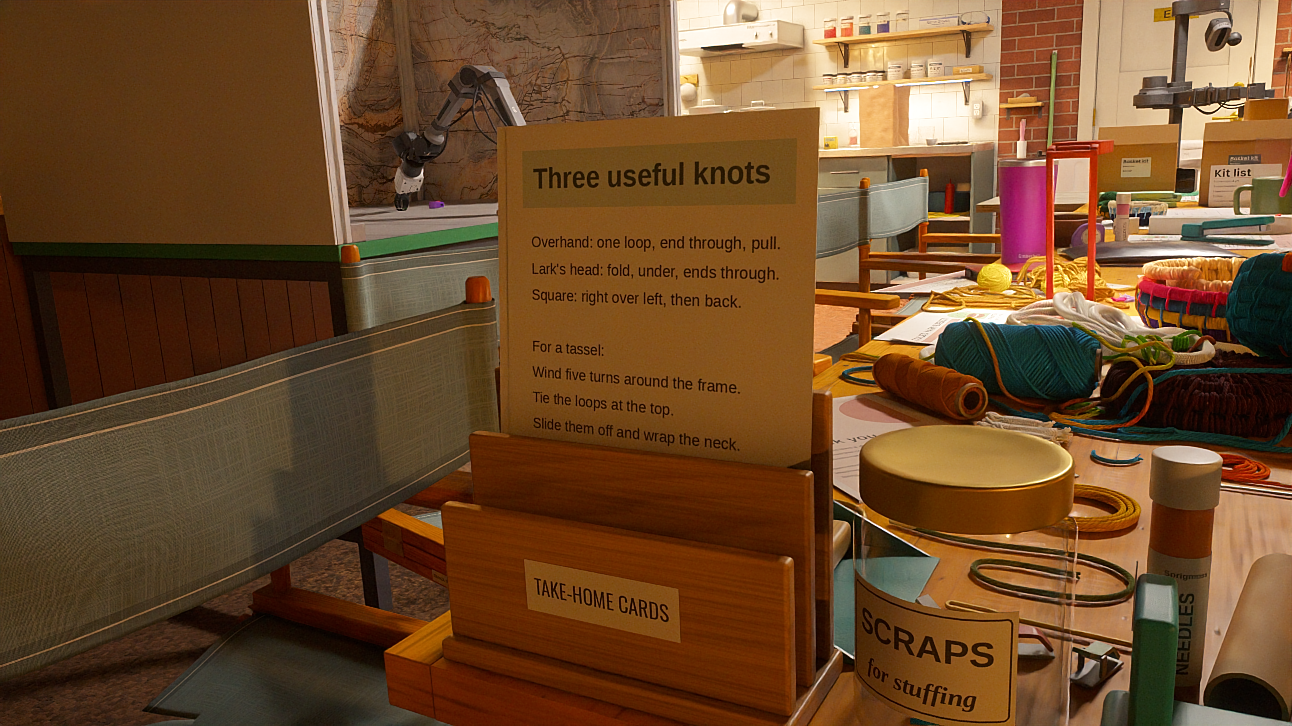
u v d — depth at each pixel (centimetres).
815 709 37.1
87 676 194.1
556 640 39.8
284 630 113.6
